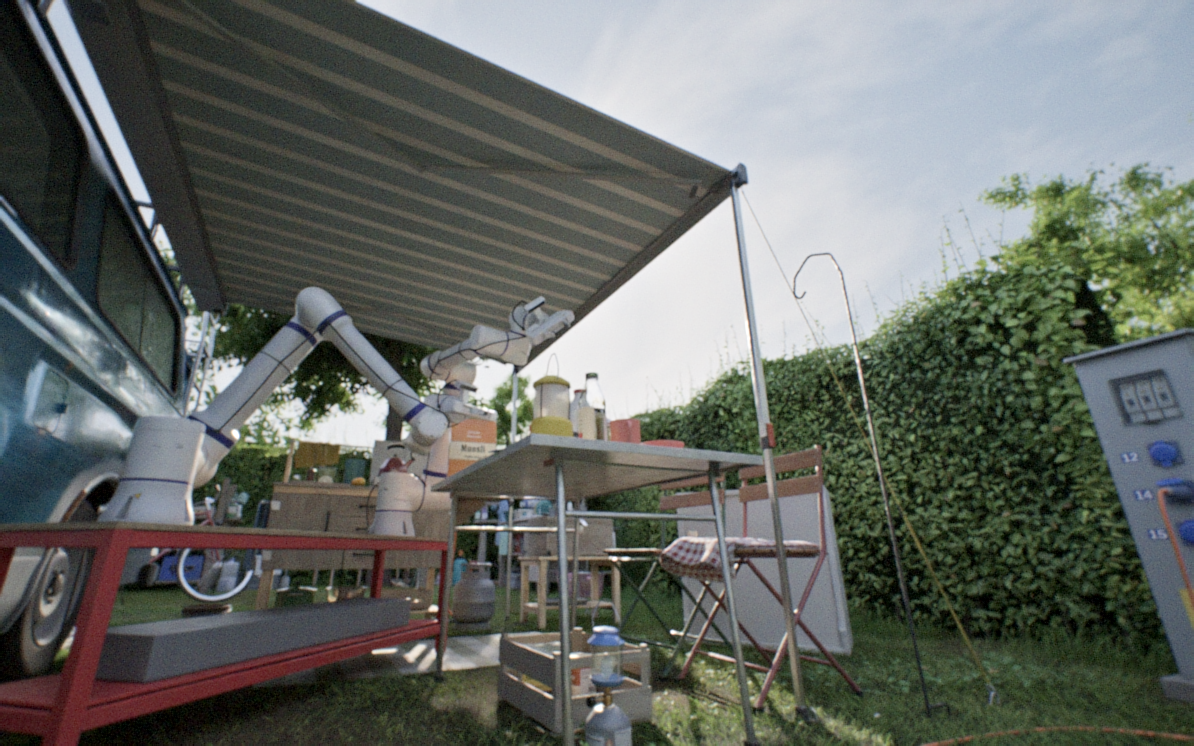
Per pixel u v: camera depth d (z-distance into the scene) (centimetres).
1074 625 255.7
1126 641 227.8
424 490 242.6
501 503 843.4
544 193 225.2
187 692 123.5
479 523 873.5
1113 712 152.1
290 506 278.0
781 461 206.6
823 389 391.6
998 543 272.0
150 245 250.6
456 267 286.0
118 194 205.9
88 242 175.3
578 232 249.5
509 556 369.9
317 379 839.3
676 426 566.8
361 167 217.4
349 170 219.6
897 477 316.0
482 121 190.8
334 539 174.2
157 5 157.6
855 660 216.6
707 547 179.1
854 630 290.8
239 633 145.7
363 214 247.1
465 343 215.1
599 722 122.0
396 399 174.2
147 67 180.2
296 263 292.9
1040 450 273.7
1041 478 274.3
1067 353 257.7
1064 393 255.7
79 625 106.6
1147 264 1135.7
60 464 167.0
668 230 241.2
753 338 182.1
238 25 161.9
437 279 299.5
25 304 136.4
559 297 310.0
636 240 252.5
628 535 582.9
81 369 170.9
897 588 328.4
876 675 193.8
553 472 167.0
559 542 121.0
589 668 164.8
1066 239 1156.4
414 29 159.5
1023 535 275.0
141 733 129.0
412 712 150.8
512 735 133.0
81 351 170.4
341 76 176.8
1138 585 224.1
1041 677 186.6
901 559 321.9
